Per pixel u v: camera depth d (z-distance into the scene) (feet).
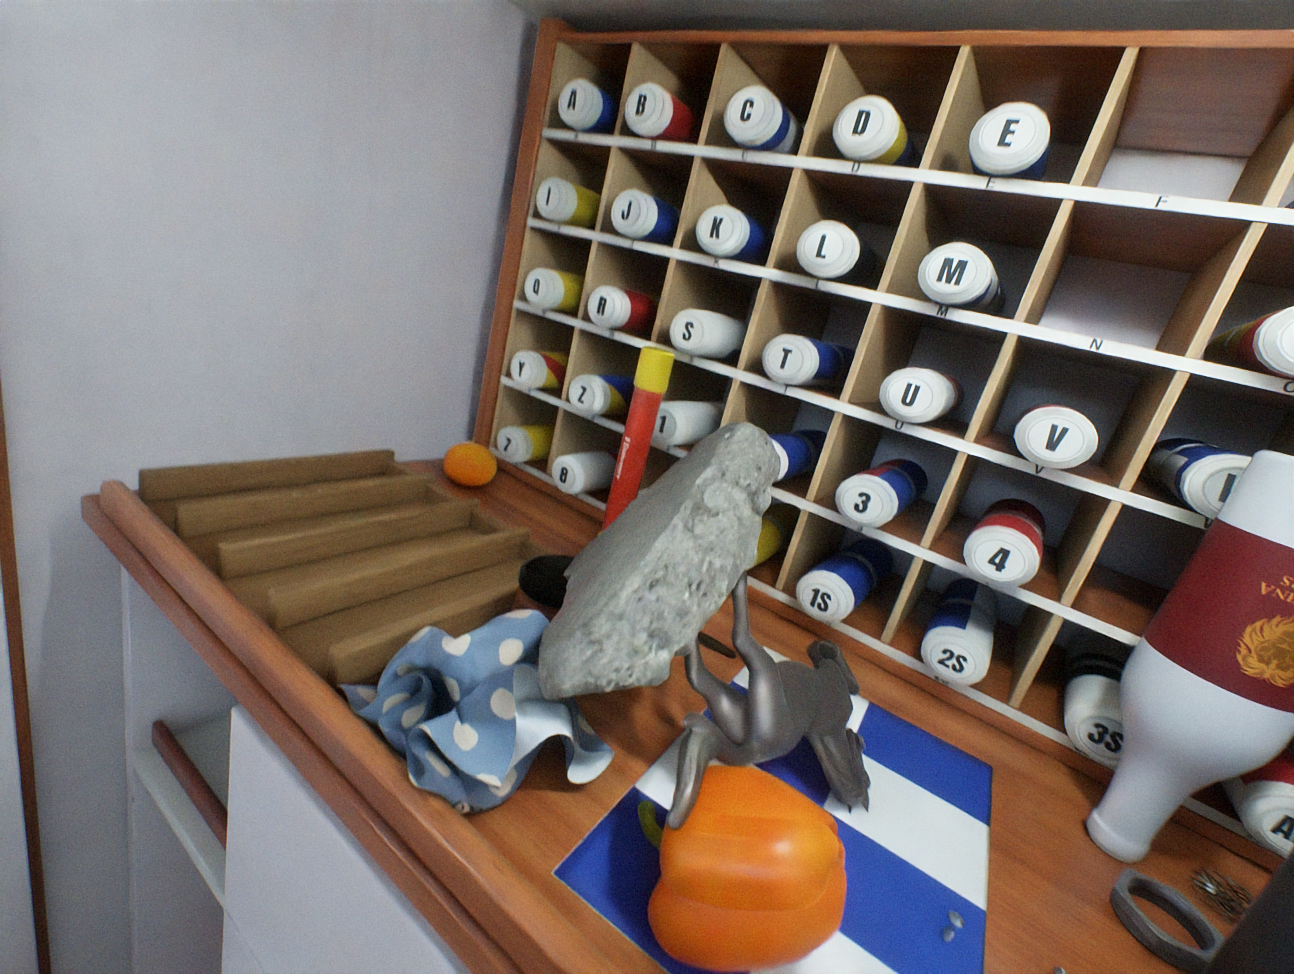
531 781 1.132
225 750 2.065
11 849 1.877
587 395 2.242
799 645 1.871
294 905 1.239
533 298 2.352
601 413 2.300
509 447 2.542
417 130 2.212
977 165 1.550
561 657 0.980
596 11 2.192
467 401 2.868
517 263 2.501
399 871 0.948
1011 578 1.537
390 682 1.121
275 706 1.151
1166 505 1.434
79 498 1.799
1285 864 0.923
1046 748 1.631
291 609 1.297
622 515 1.407
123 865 2.325
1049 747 1.627
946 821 1.299
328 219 2.076
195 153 1.726
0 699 1.715
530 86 2.346
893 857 1.170
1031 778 1.522
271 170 1.890
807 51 1.813
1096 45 1.406
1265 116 1.517
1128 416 1.844
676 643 1.024
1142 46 1.364
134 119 1.599
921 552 1.754
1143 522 1.999
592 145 2.264
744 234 1.886
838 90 1.832
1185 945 1.089
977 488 2.260
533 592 1.305
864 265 1.797
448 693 1.128
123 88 1.561
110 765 2.151
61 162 1.520
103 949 2.385
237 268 1.912
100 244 1.634
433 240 2.423
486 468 2.375
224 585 1.305
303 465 1.963
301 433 2.273
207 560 1.467
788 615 2.007
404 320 2.448
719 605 1.096
